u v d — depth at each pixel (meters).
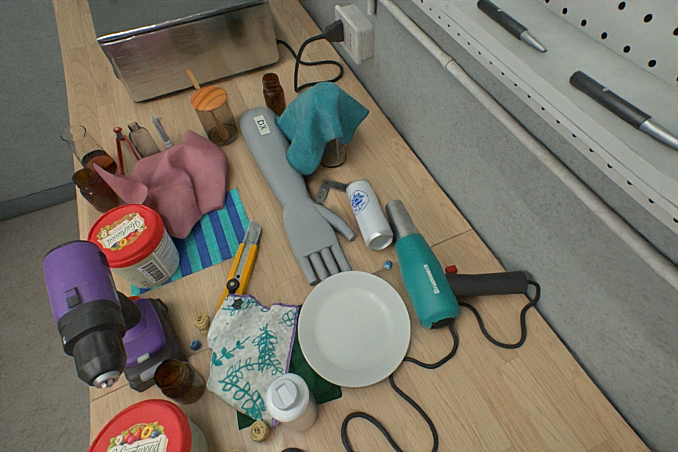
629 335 0.512
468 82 0.596
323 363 0.605
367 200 0.719
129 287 0.706
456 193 0.783
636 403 0.550
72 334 0.435
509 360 0.612
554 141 0.506
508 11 0.421
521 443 0.551
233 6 0.904
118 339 0.455
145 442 0.468
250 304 0.651
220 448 0.559
